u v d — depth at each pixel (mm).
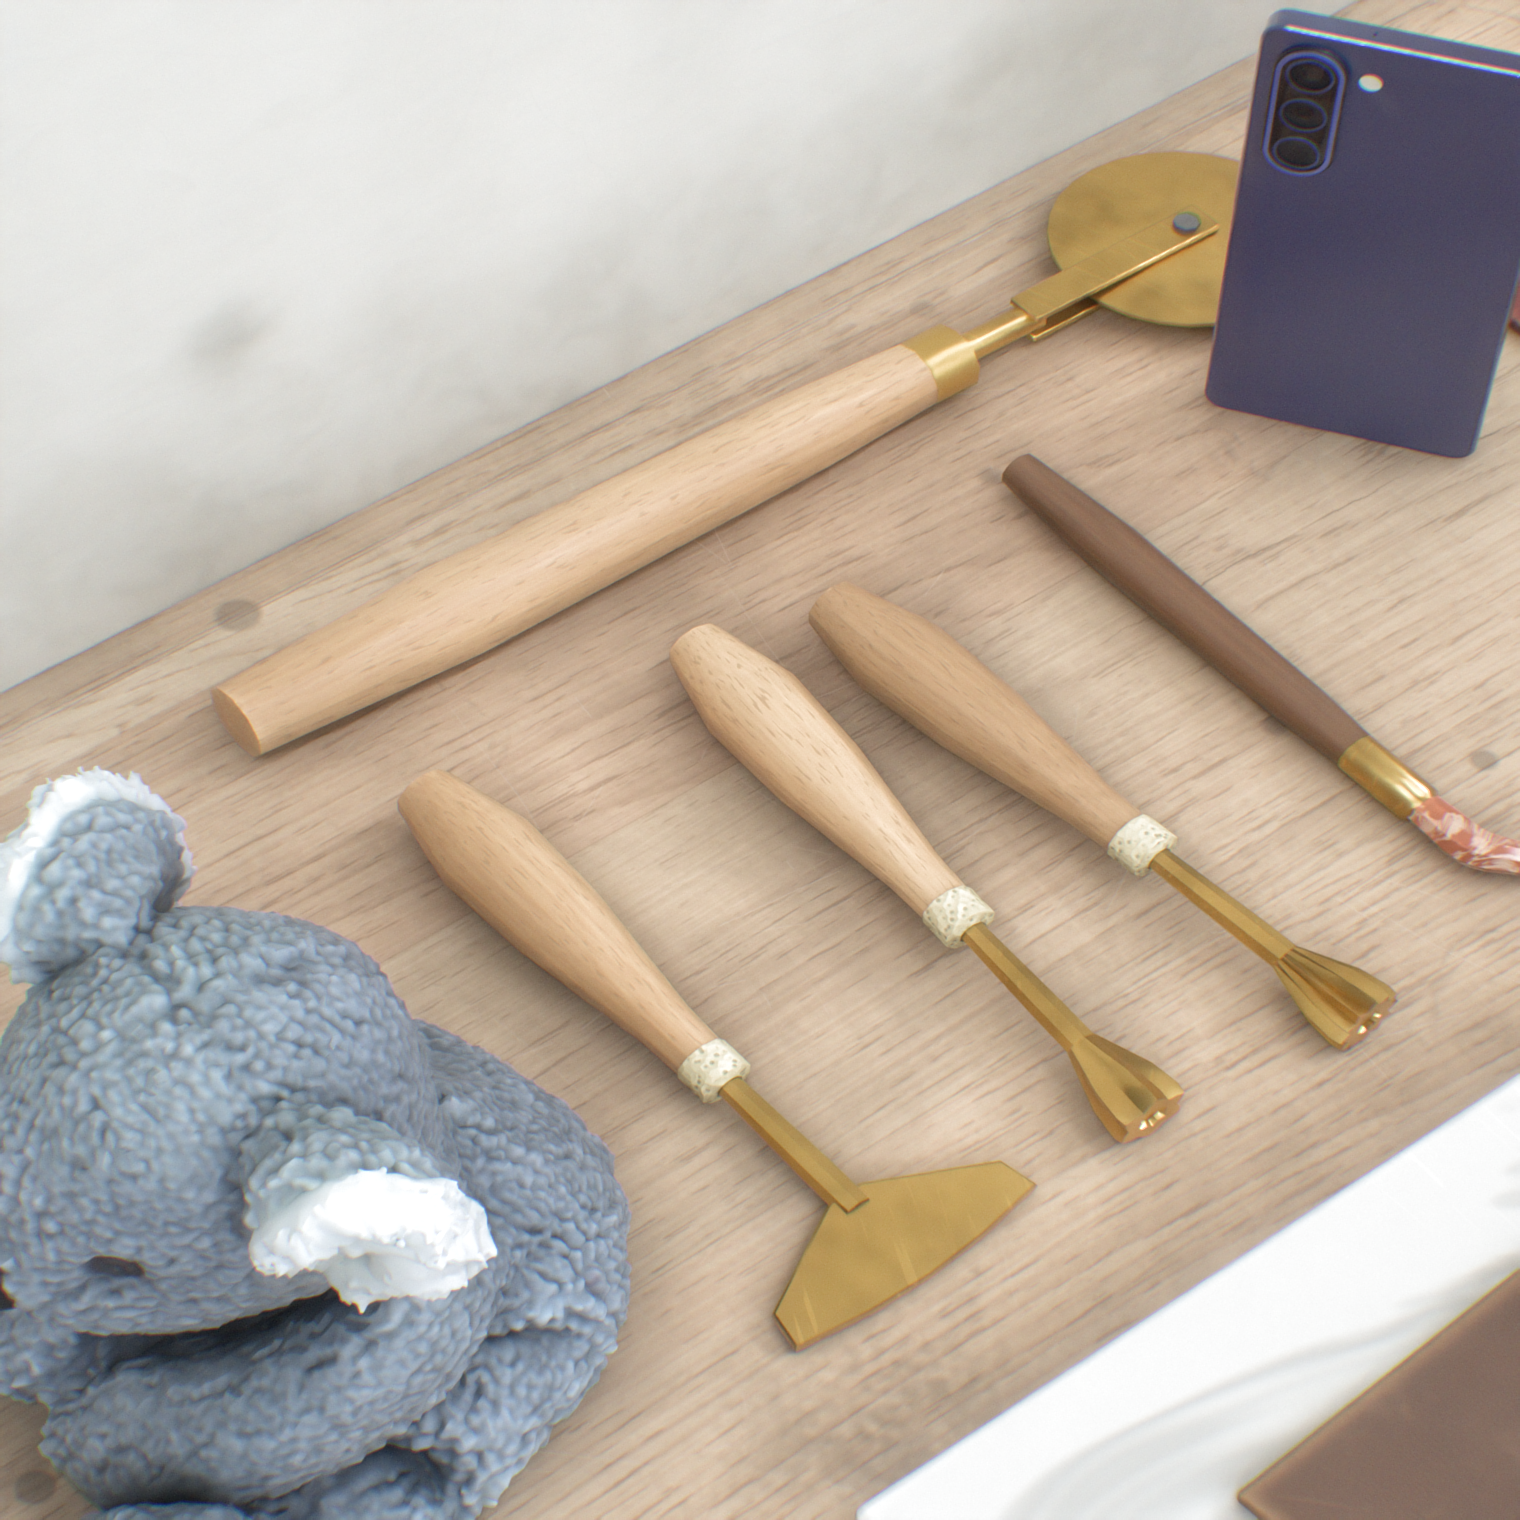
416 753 1033
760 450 1070
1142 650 1055
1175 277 1129
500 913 979
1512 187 1000
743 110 1061
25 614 1028
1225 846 1014
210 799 1023
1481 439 1104
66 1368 871
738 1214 944
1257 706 1043
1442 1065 971
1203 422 1108
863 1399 912
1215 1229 941
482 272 1042
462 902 1002
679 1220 943
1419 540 1080
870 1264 929
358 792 1024
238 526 1058
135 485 1016
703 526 1067
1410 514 1086
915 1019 980
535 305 1068
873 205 1136
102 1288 793
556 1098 915
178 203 944
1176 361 1123
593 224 1057
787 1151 945
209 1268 779
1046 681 1048
